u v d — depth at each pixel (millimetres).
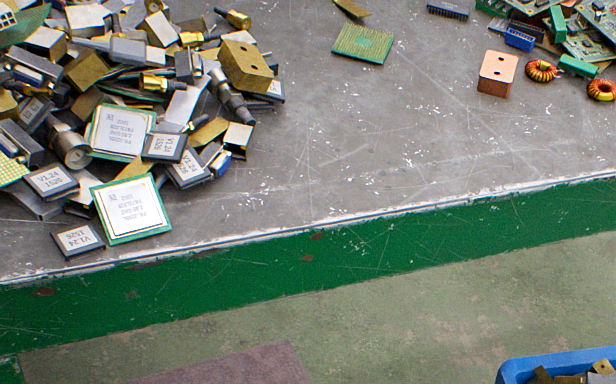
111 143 628
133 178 612
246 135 667
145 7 699
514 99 767
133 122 634
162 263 614
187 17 766
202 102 703
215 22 767
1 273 576
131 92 645
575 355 1327
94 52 629
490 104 758
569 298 1916
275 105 715
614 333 1876
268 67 689
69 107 653
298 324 1763
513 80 783
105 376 1625
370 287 1848
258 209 644
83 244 594
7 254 585
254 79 676
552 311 1886
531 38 808
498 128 741
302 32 778
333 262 678
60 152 618
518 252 1975
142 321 644
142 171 624
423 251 708
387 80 756
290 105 718
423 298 1853
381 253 691
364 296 1832
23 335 610
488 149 723
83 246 593
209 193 646
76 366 1628
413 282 1875
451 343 1793
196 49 728
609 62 817
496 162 715
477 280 1906
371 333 1777
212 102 705
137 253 603
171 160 625
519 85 780
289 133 697
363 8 813
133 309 632
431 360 1760
